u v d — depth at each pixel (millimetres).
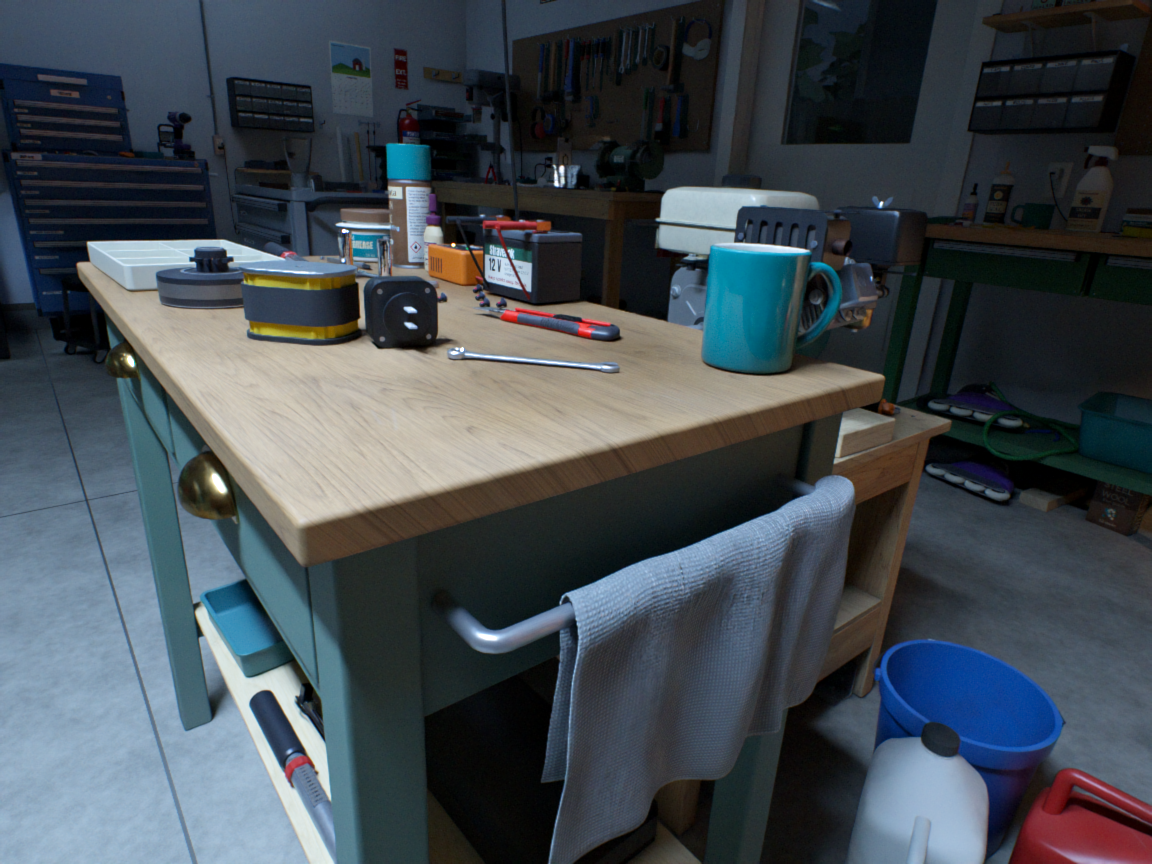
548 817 754
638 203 3465
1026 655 1534
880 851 858
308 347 575
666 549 503
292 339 583
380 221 1111
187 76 4094
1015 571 1882
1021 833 963
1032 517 2211
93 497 2044
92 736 1199
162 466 1068
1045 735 1024
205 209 3937
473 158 5264
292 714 962
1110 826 936
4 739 1184
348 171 4821
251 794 1103
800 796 1148
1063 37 2327
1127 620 1683
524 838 729
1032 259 2059
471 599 400
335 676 362
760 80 3351
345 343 594
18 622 1482
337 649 350
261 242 2389
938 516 2186
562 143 3773
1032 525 2156
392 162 1032
